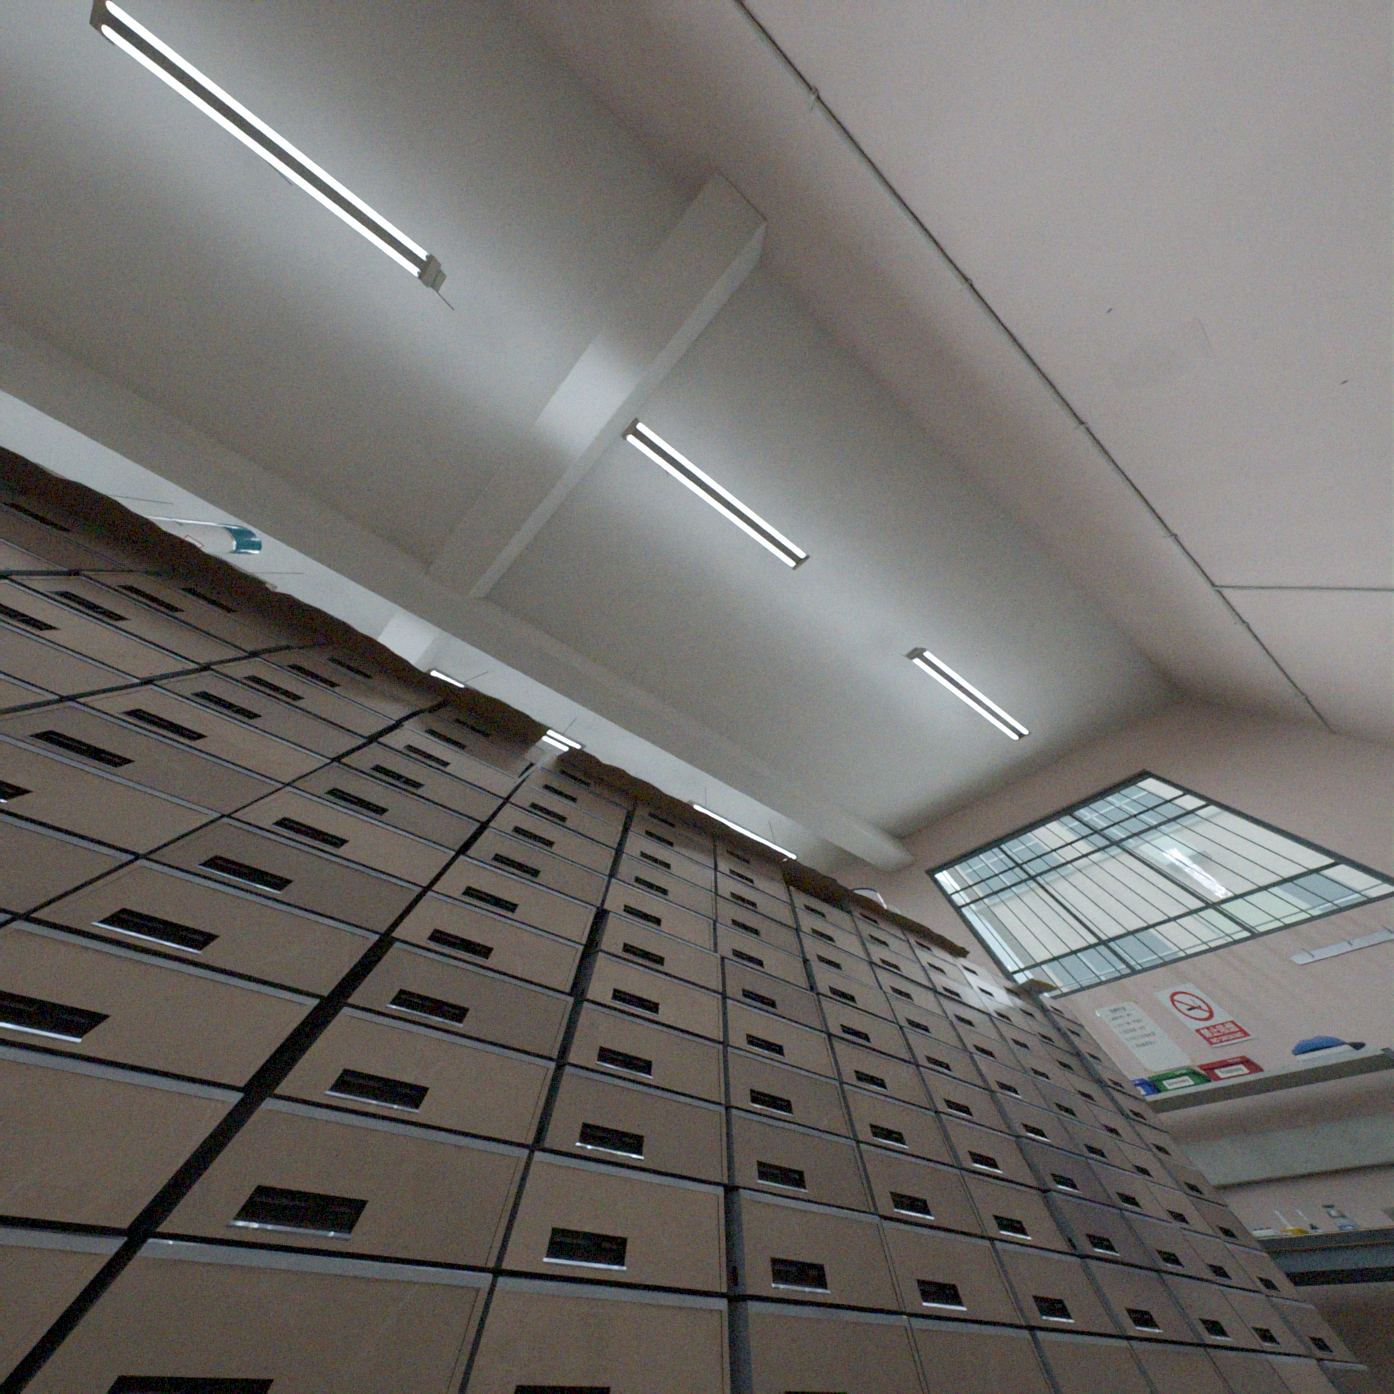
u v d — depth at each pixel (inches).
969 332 61.67
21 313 80.18
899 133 45.86
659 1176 9.37
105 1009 6.91
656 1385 7.03
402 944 10.18
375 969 9.46
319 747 13.36
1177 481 61.93
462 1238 7.10
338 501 96.64
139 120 67.62
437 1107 8.24
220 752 11.44
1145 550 78.61
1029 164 41.52
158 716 11.29
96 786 9.19
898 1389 8.68
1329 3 26.29
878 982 20.99
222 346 82.35
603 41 57.41
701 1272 8.49
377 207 72.30
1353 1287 51.98
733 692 121.80
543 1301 7.07
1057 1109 20.66
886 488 93.75
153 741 10.69
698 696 122.66
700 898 18.20
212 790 10.55
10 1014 6.49
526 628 106.80
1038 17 33.54
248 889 9.30
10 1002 6.48
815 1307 9.00
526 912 12.85
